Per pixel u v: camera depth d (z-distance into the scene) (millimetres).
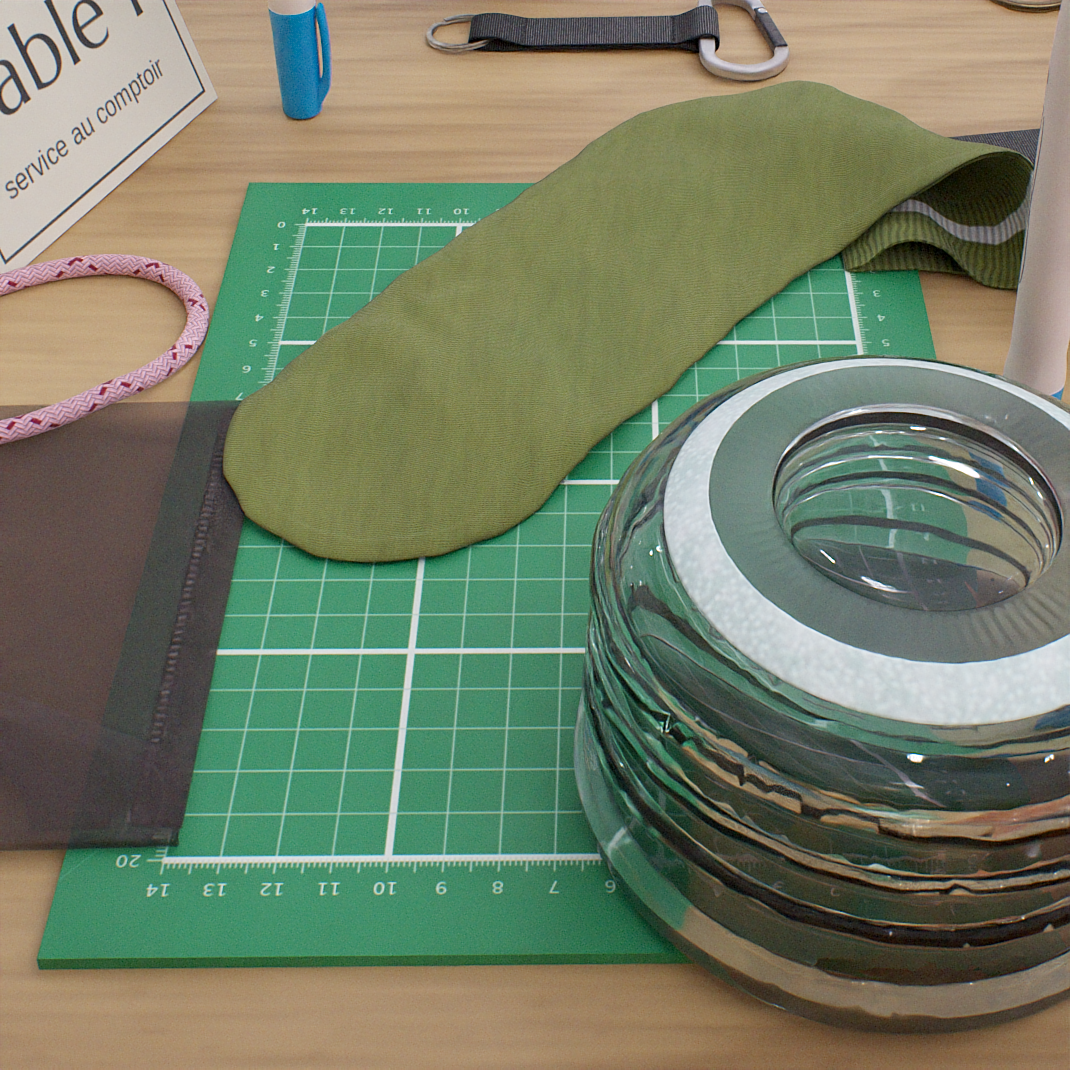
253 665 392
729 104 562
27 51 508
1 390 465
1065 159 380
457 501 428
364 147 553
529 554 419
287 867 353
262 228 515
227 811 363
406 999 336
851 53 601
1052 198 386
